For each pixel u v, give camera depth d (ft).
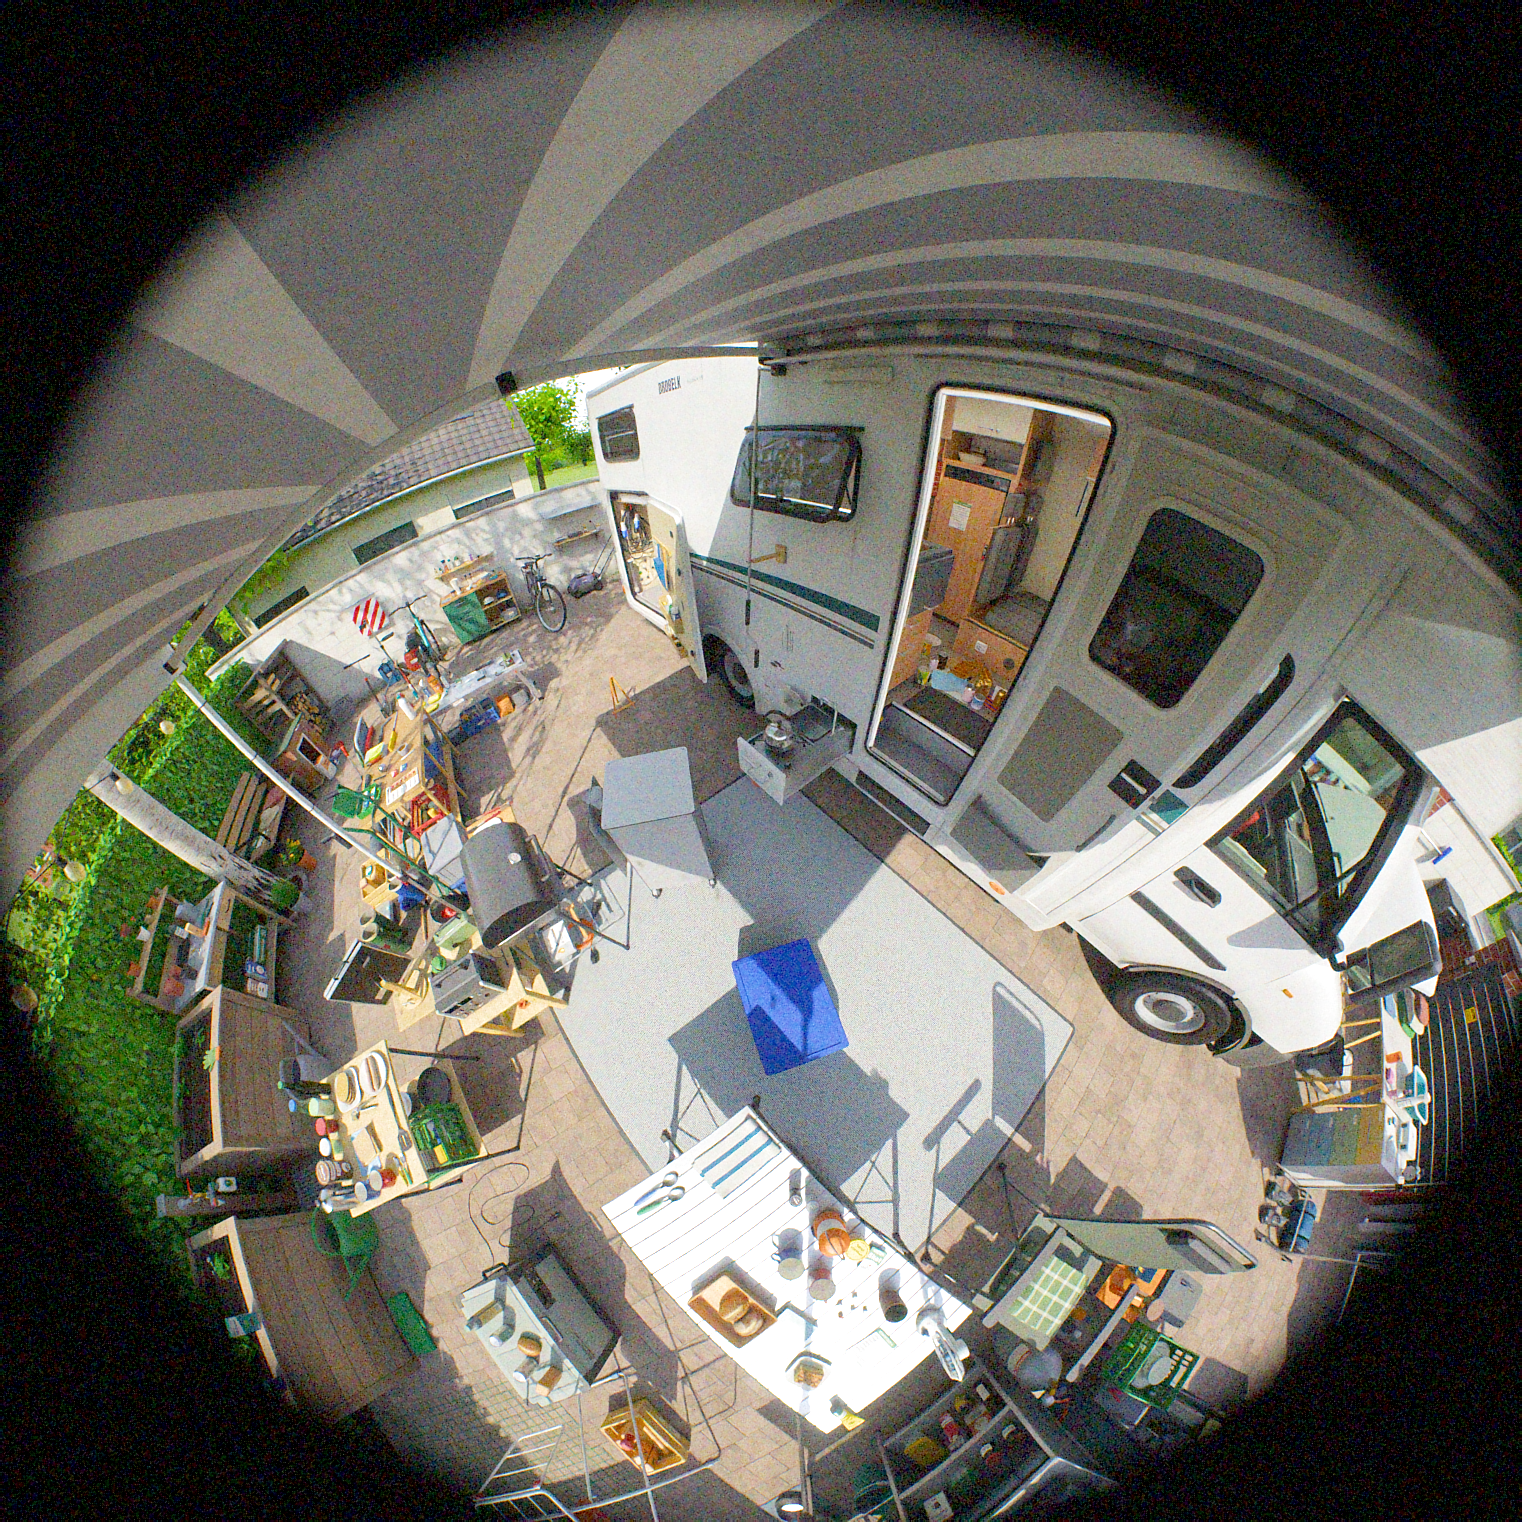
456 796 8.428
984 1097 4.609
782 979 5.550
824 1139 4.434
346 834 3.189
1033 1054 4.958
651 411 6.002
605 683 12.467
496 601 15.464
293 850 6.459
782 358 3.296
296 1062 3.214
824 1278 1.823
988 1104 4.514
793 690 7.993
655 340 2.042
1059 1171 3.423
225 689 6.263
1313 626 1.164
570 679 12.767
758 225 0.524
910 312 1.818
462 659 14.691
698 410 5.159
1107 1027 4.977
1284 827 3.096
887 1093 4.880
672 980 6.285
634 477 8.013
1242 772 2.134
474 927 5.044
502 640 15.543
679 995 6.103
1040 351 1.701
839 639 6.110
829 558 5.267
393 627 12.953
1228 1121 2.781
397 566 11.607
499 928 4.034
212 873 3.671
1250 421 0.843
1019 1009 5.568
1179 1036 3.853
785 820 8.664
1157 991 4.134
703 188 0.311
